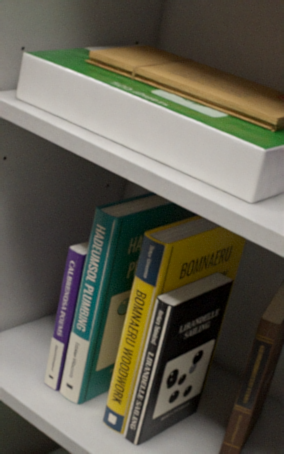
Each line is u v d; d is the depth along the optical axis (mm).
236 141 772
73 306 974
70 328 986
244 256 1090
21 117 899
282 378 1085
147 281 896
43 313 1166
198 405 1049
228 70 1056
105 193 1164
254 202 779
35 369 1049
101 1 1008
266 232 734
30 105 916
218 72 939
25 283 1112
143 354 918
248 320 1103
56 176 1075
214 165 791
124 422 960
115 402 957
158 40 1115
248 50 1033
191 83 865
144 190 1175
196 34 1076
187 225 939
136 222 941
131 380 939
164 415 971
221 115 829
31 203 1059
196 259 932
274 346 908
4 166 998
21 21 926
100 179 1144
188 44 1087
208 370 1070
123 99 839
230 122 813
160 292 901
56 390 1017
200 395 1024
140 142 837
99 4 1007
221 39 1054
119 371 945
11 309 1111
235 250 995
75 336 977
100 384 1019
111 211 932
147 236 887
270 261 1067
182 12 1084
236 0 1030
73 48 968
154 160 831
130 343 927
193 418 1021
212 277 962
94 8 1004
